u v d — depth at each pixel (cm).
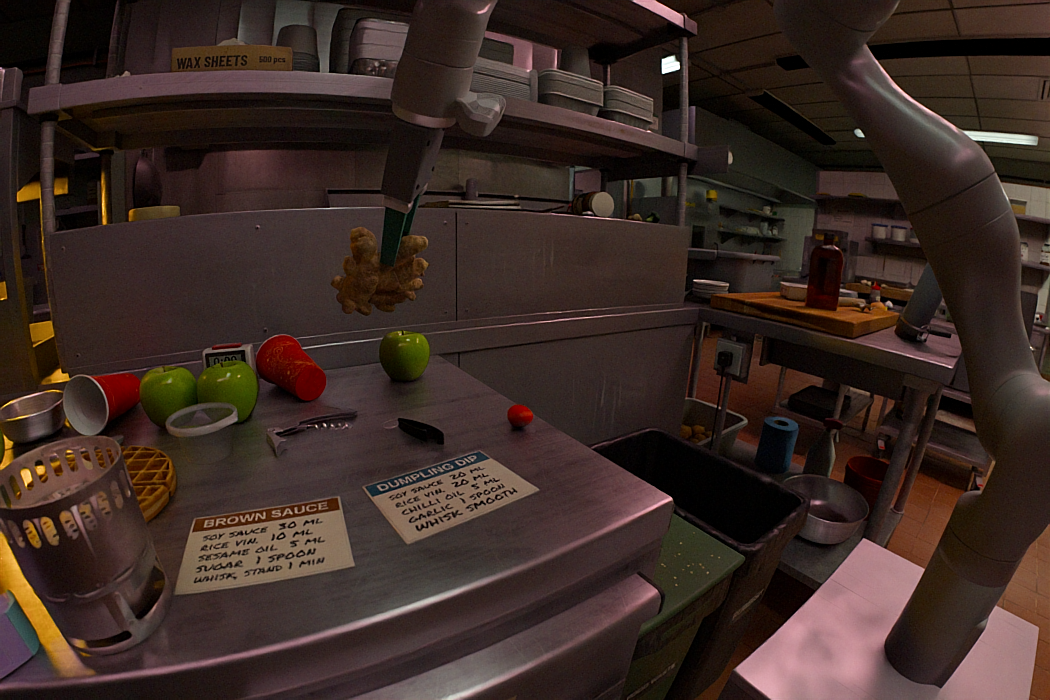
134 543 18.5
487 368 89.7
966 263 23.4
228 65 55.0
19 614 13.4
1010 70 169.5
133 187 164.6
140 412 48.9
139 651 17.0
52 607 14.1
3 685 10.7
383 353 63.3
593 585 33.7
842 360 104.8
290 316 67.1
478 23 31.8
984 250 21.7
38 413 35.4
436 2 29.6
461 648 27.6
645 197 475.1
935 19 162.7
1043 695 52.0
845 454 217.4
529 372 95.6
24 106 37.2
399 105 36.8
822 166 588.2
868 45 229.0
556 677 35.3
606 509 35.1
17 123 37.0
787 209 665.1
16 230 41.6
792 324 101.2
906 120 24.2
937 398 109.8
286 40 74.8
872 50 228.6
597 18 101.7
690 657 80.9
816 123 454.6
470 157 347.8
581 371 103.7
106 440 20.5
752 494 91.5
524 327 91.2
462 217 78.9
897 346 82.5
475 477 39.4
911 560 126.3
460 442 46.7
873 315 101.3
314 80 60.5
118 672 15.1
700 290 131.5
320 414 50.1
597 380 107.4
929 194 24.0
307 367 54.8
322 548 28.5
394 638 23.9
